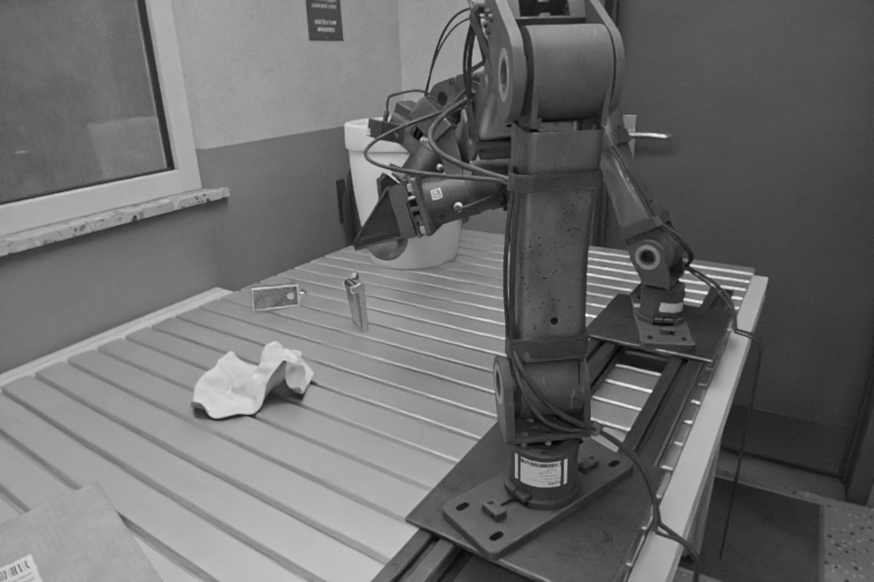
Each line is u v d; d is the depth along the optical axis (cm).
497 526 50.8
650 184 182.8
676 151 175.6
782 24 151.1
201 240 144.2
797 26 149.5
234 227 152.4
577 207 44.8
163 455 71.3
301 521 61.7
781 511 169.6
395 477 67.4
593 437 71.7
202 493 64.5
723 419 78.3
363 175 127.5
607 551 48.8
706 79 165.0
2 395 86.2
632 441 64.0
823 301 167.9
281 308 114.9
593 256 138.1
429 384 85.3
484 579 52.3
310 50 165.2
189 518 60.8
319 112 172.5
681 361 80.7
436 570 48.8
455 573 52.1
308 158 171.7
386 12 191.4
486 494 54.7
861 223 156.6
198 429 76.4
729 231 175.3
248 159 152.7
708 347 82.6
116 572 53.7
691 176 175.8
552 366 50.5
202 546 57.0
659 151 178.2
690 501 60.8
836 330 168.5
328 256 146.3
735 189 170.6
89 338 121.7
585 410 51.4
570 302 48.1
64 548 56.6
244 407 79.9
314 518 60.4
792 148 159.5
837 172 155.7
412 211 71.8
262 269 163.1
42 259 112.5
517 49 38.5
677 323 87.6
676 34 165.0
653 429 67.0
